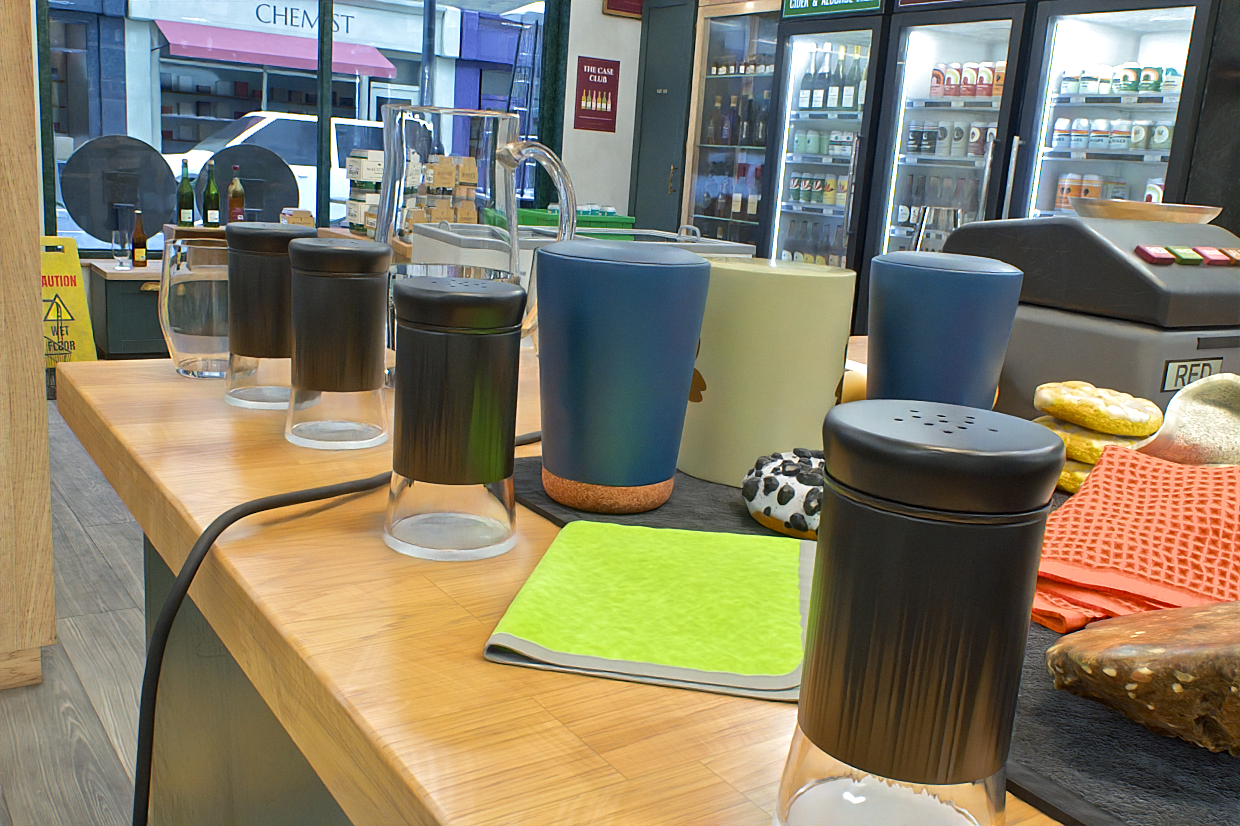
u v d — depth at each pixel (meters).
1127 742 0.375
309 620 0.433
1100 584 0.477
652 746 0.358
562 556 0.501
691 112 6.512
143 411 0.732
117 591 2.829
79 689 2.326
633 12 6.841
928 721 0.276
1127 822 0.327
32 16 5.146
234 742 0.530
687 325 0.558
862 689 0.281
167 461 0.626
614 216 4.441
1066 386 0.709
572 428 0.564
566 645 0.417
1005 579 0.271
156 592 0.655
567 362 0.556
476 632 0.433
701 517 0.583
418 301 0.483
